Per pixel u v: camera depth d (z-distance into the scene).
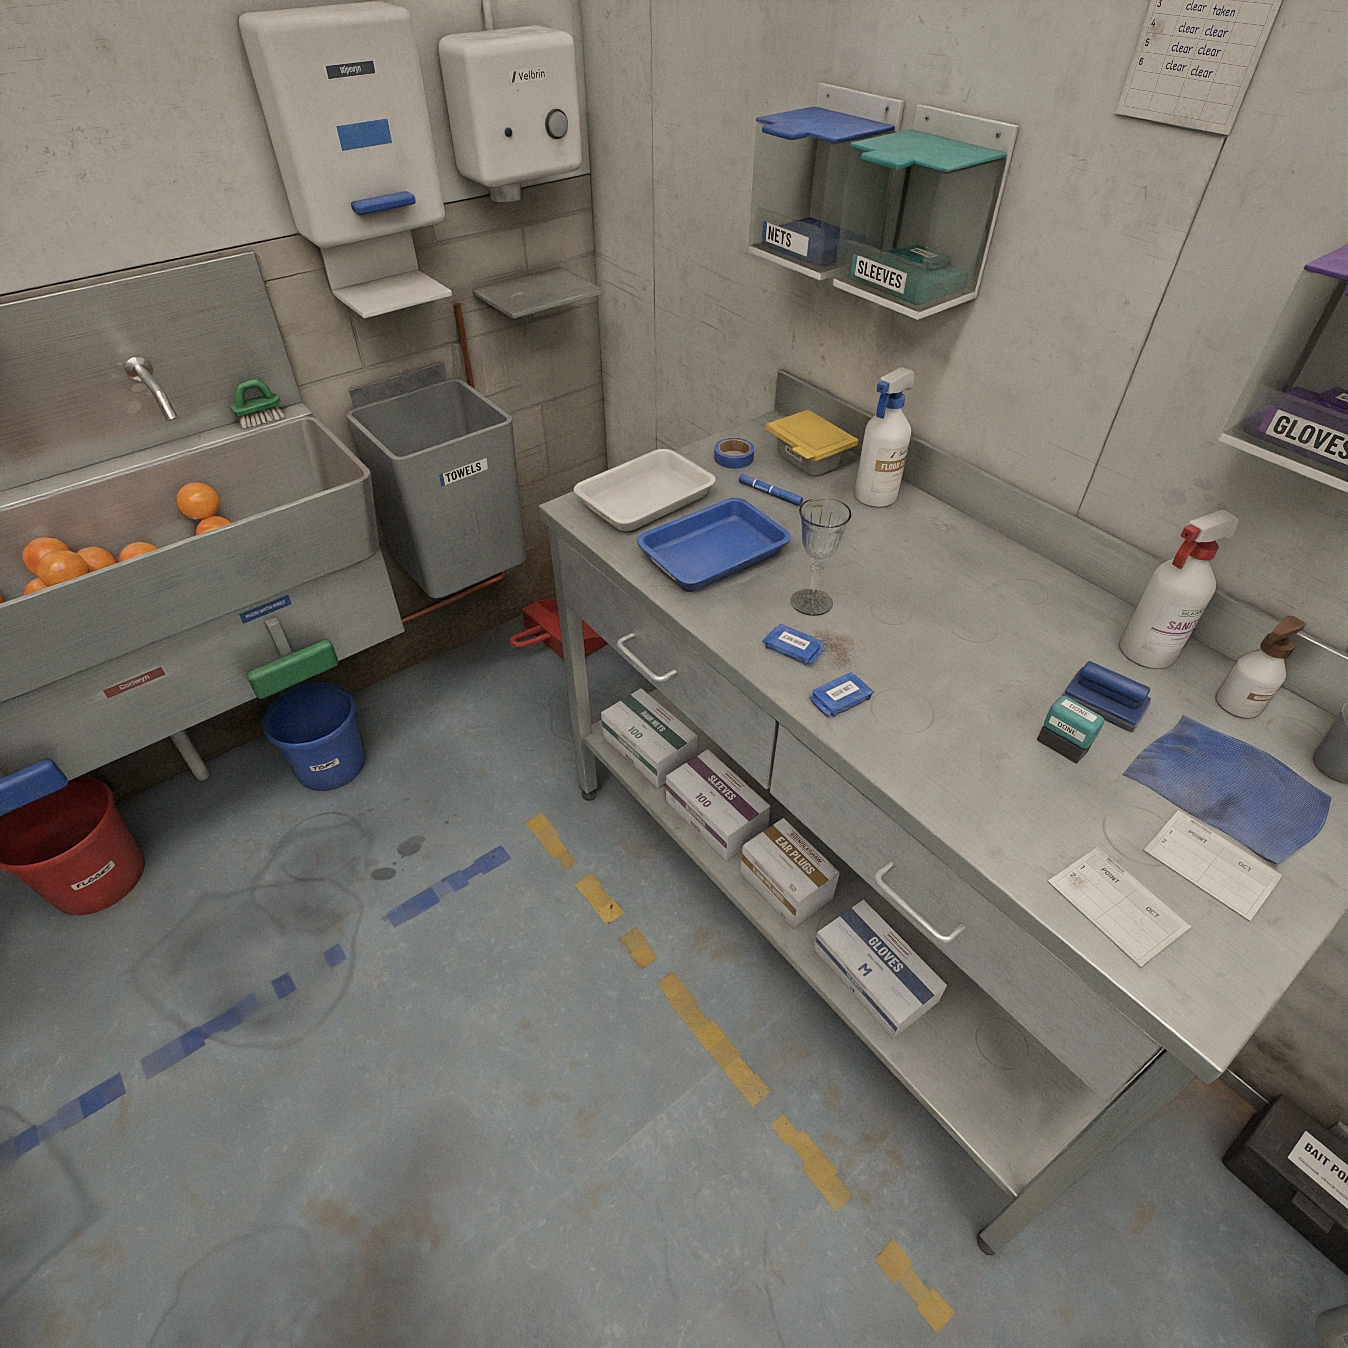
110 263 1.548
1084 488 1.367
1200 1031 0.878
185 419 1.762
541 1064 1.704
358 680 2.441
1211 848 1.036
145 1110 1.643
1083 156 1.156
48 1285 1.443
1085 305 1.240
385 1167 1.571
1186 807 1.082
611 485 1.612
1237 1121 1.627
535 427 2.338
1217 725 1.185
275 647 1.794
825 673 1.259
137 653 1.613
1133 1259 1.469
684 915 1.942
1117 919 0.968
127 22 1.387
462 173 1.807
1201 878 1.006
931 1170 1.568
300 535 1.653
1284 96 0.963
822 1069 1.697
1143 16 1.035
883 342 1.558
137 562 1.482
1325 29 0.913
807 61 1.430
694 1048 1.727
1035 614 1.356
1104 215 1.167
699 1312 1.416
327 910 1.952
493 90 1.652
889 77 1.327
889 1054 1.481
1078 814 1.076
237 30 1.479
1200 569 1.161
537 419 2.327
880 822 1.147
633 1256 1.472
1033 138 1.197
